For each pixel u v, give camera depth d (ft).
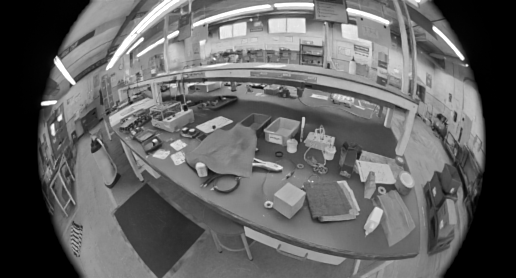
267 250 3.329
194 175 2.101
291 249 1.689
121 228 3.073
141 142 2.918
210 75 3.526
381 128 3.279
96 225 2.533
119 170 5.587
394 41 10.073
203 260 2.981
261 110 4.104
